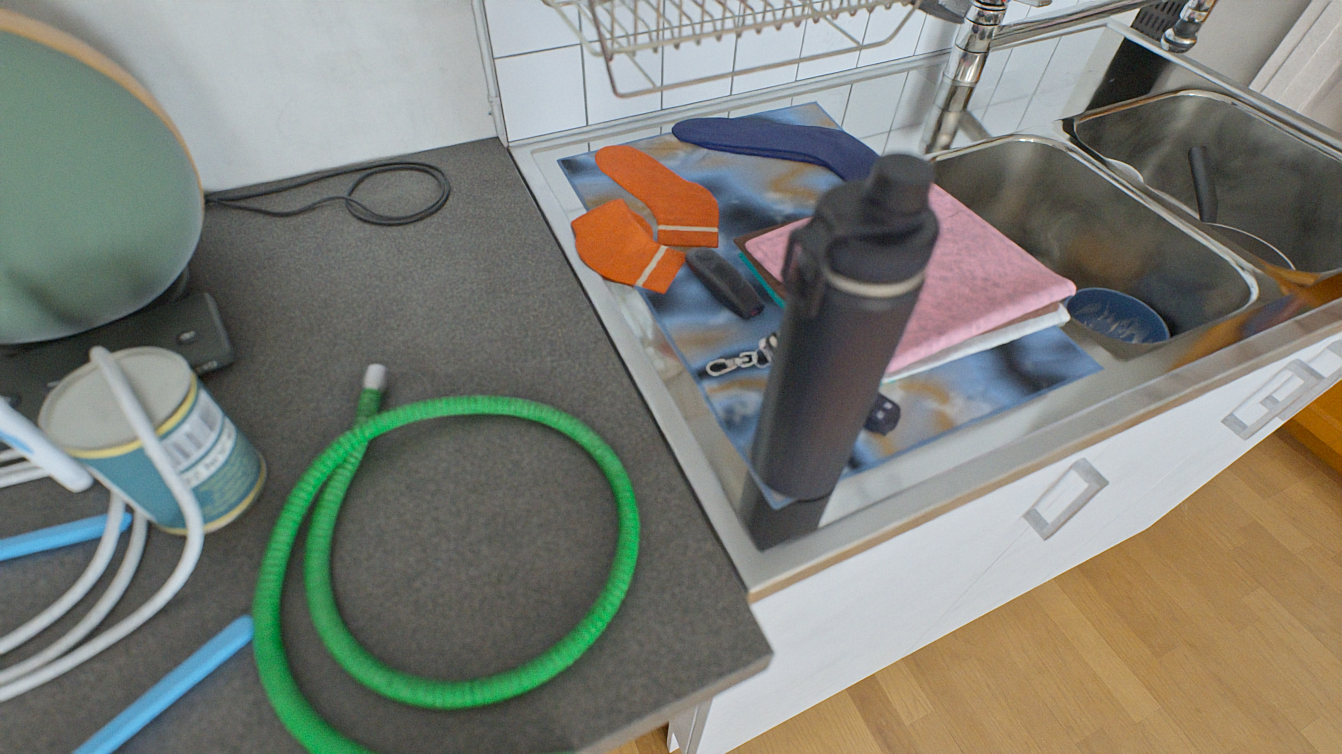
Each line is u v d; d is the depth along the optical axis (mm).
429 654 418
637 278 663
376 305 607
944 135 857
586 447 508
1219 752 1230
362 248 655
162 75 613
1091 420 570
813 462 470
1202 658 1335
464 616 434
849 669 972
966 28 900
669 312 639
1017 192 915
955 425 565
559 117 800
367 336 583
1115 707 1271
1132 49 1028
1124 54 1017
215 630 423
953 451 550
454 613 435
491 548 464
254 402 535
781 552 484
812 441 451
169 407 400
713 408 568
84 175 465
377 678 395
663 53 800
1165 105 962
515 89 753
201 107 644
